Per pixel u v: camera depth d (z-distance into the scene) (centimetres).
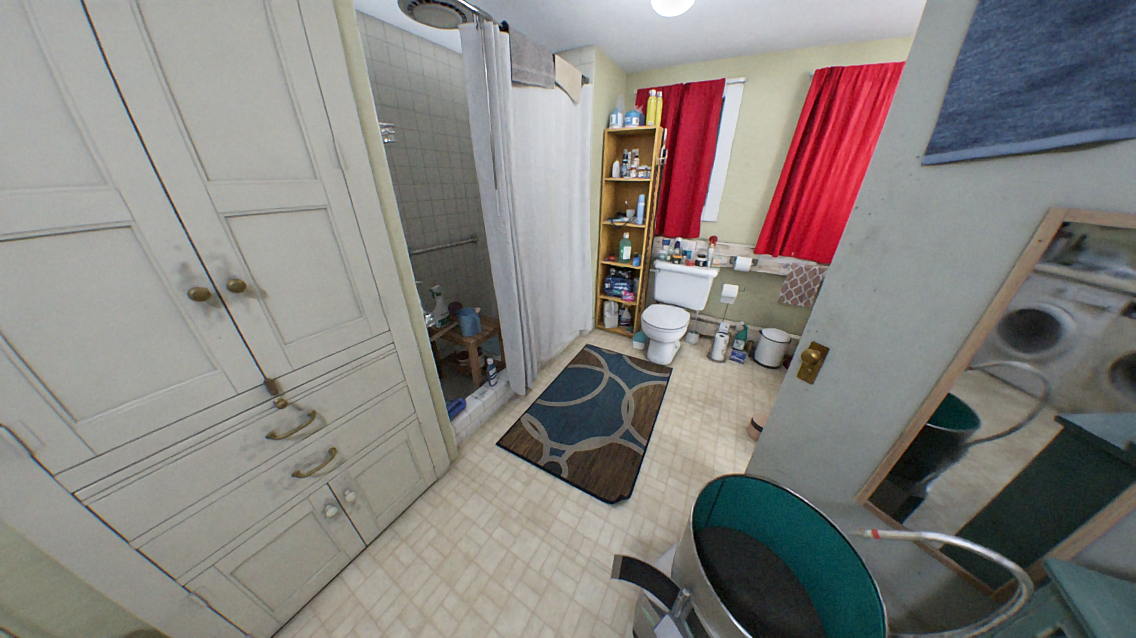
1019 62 50.5
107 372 50.7
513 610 94.5
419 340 114.2
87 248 46.2
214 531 68.5
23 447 42.5
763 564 82.0
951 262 65.4
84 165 44.2
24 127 38.2
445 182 204.9
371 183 85.3
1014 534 62.3
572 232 218.6
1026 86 50.7
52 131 40.6
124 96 45.8
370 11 139.9
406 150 176.2
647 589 74.4
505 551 110.7
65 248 44.2
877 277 78.1
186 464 62.3
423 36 167.4
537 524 120.1
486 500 128.9
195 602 66.8
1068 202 50.0
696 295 227.9
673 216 236.8
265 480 76.6
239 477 71.5
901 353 76.5
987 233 59.8
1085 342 50.6
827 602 69.1
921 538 43.5
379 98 156.8
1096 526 51.3
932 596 78.0
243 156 61.4
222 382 65.5
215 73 55.0
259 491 75.8
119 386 52.3
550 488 134.8
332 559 98.4
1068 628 37.1
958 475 69.8
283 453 79.4
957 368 66.8
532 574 104.0
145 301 53.5
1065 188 50.0
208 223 58.6
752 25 149.7
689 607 65.7
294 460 82.1
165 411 58.1
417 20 146.8
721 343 225.7
